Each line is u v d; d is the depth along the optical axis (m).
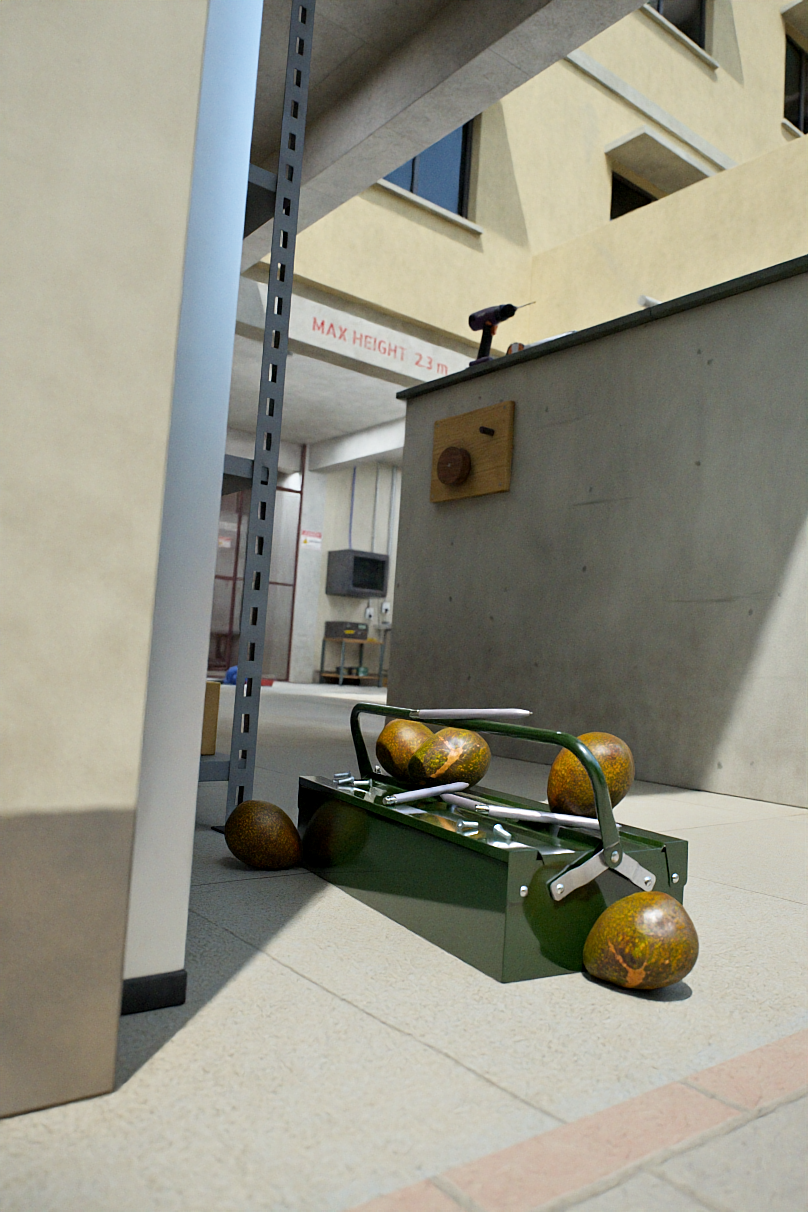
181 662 0.613
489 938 0.712
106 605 0.480
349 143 3.702
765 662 1.976
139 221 0.494
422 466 3.041
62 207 0.468
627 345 2.377
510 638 2.623
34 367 0.458
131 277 0.491
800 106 10.402
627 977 0.679
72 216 0.471
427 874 0.801
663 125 8.491
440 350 6.725
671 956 0.661
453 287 6.816
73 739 0.468
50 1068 0.457
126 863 0.484
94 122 0.479
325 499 10.166
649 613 2.238
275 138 4.153
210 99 0.633
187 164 0.512
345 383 7.745
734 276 5.807
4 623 0.447
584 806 0.803
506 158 7.194
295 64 1.292
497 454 2.708
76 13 0.473
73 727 0.468
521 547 2.623
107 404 0.481
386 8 3.275
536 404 2.631
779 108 9.882
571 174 7.683
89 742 0.473
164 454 0.501
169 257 0.505
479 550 2.769
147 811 0.597
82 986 0.468
